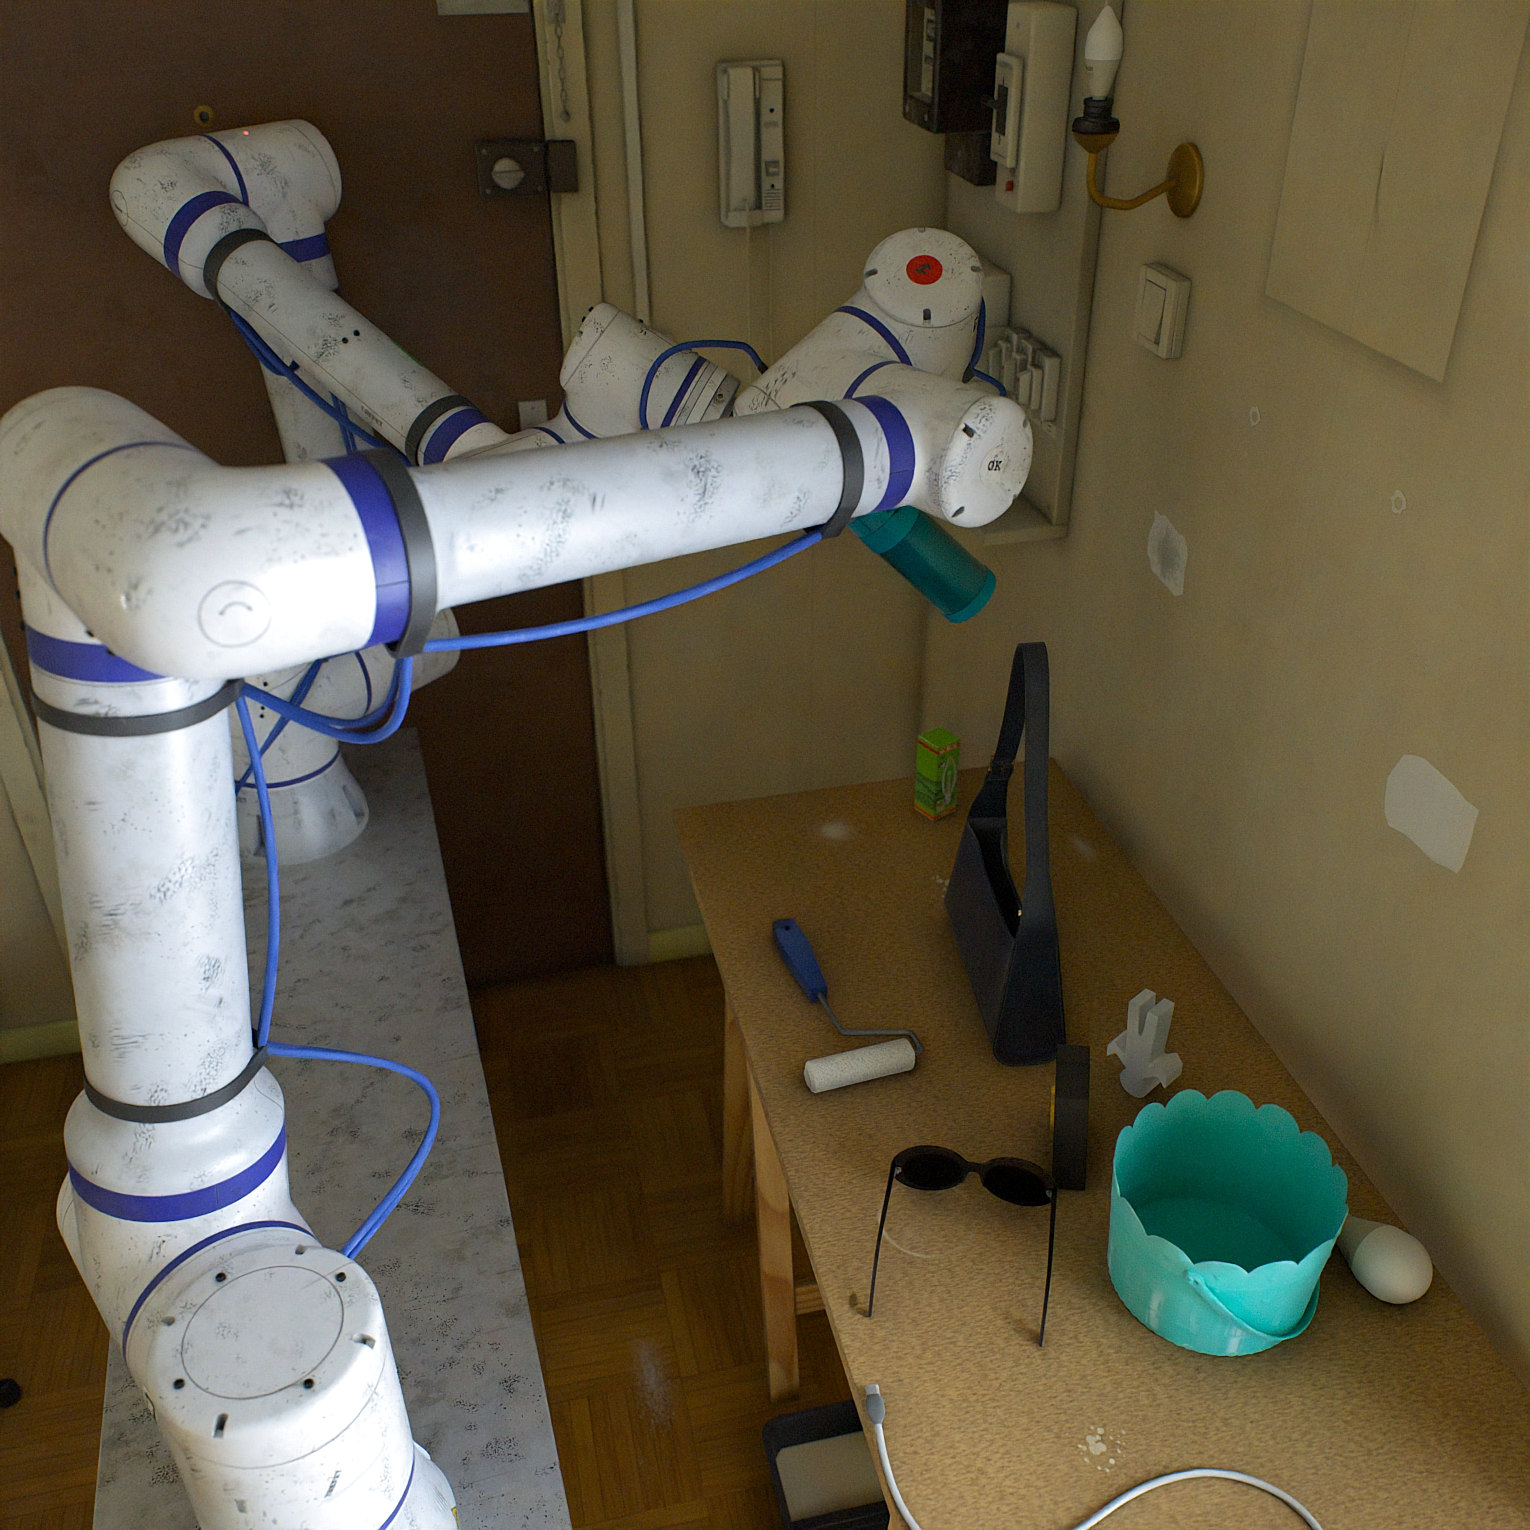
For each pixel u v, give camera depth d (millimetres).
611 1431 1978
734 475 989
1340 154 1246
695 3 1965
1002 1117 1430
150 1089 1051
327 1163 1528
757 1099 1817
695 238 2125
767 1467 1932
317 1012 1725
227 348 2058
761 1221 1888
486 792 2529
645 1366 2062
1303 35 1274
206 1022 1049
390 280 2060
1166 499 1630
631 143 2028
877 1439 1136
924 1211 1333
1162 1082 1415
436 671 2087
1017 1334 1223
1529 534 1085
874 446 1062
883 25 2033
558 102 1980
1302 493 1368
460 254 2063
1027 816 1392
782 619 2485
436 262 2061
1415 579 1222
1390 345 1214
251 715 1872
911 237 1222
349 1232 1452
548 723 2486
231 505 791
